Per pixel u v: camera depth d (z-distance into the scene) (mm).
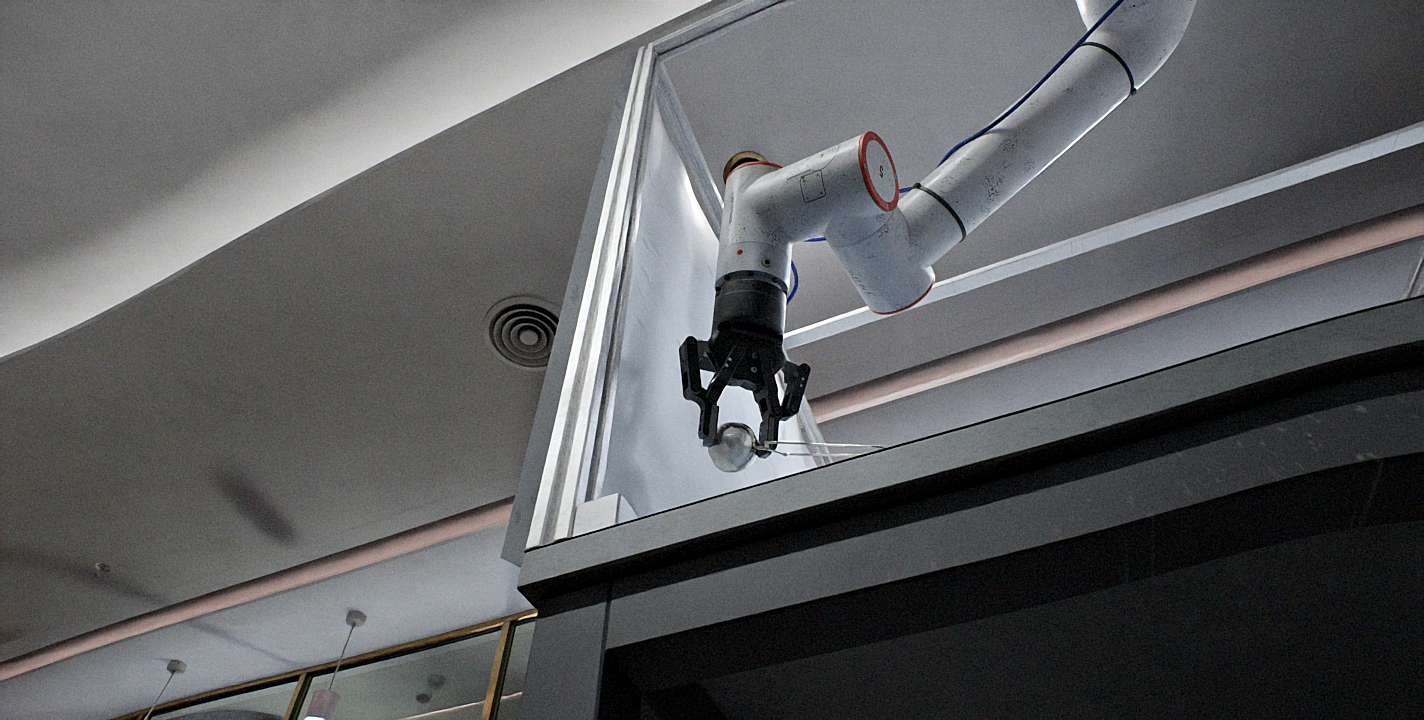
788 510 365
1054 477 331
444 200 2063
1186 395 321
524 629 3392
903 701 483
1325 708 496
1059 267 2206
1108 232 1481
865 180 678
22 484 2812
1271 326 2304
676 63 1830
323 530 2984
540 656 374
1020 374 2432
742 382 719
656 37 1790
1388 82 1861
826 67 1837
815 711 491
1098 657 451
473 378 2476
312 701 2947
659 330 880
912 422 2569
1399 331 302
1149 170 2003
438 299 2274
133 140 2172
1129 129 1929
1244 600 415
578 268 697
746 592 352
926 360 2431
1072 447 334
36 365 2431
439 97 2113
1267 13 1742
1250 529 303
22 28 1994
